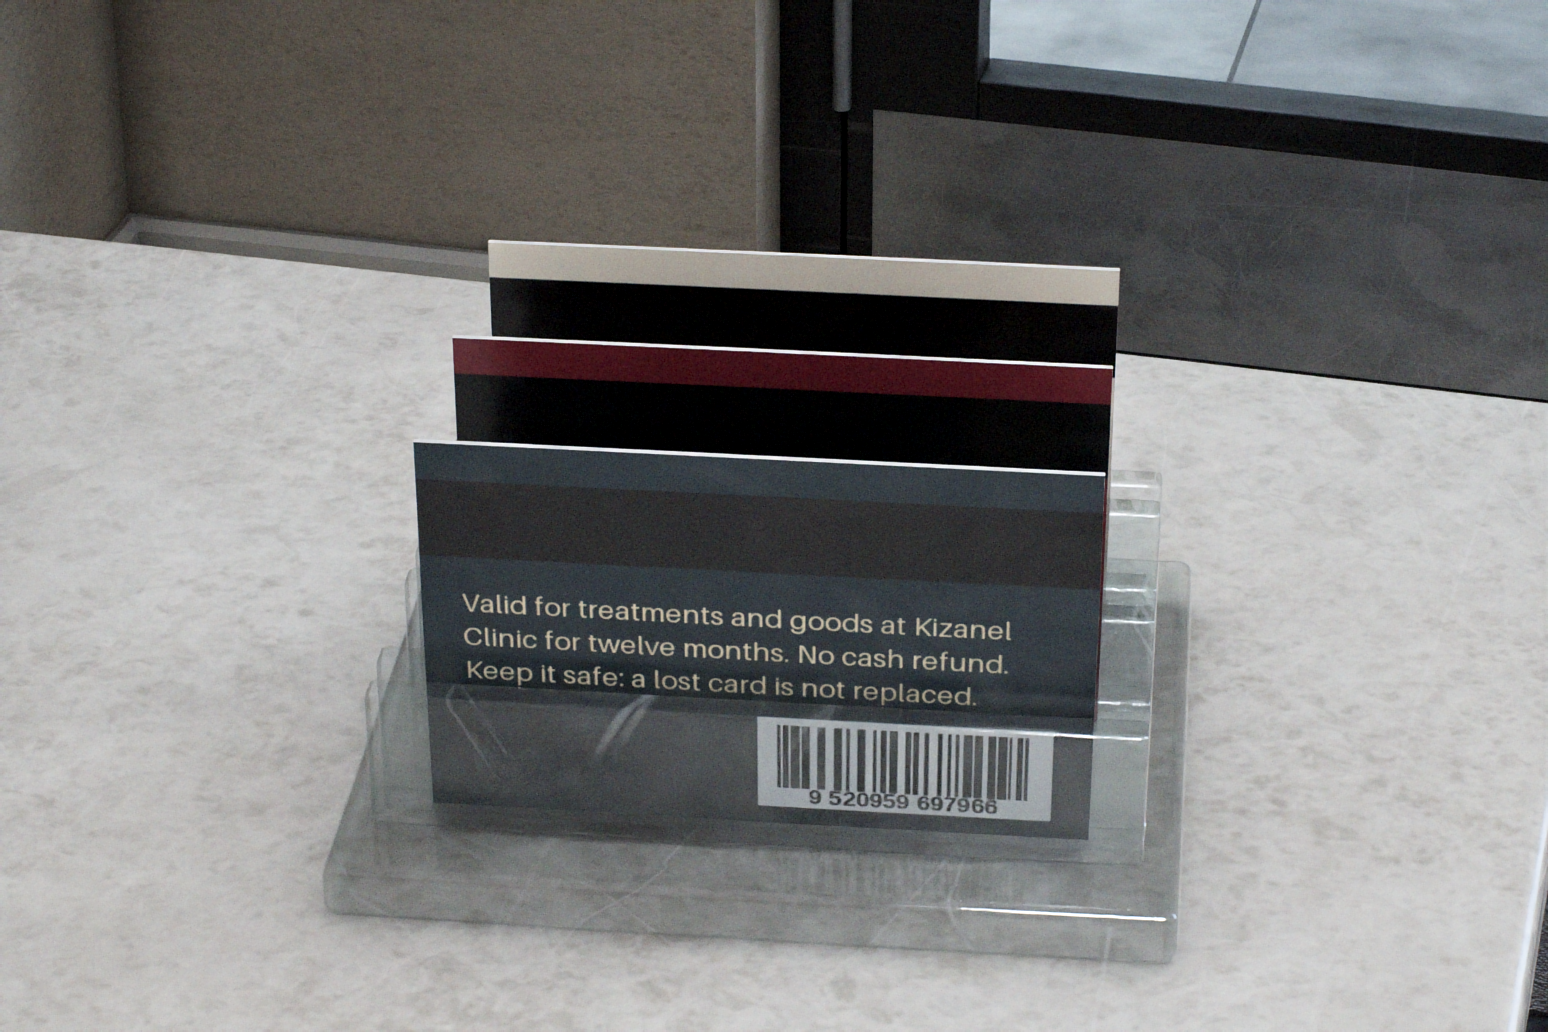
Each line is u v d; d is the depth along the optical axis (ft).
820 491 1.663
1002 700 1.704
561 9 9.345
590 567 1.692
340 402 2.125
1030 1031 1.662
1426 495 2.041
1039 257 9.619
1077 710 1.703
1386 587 1.964
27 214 9.285
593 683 1.720
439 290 2.236
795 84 9.547
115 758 1.835
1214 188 9.422
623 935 1.720
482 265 9.687
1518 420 2.108
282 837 1.782
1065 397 1.734
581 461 1.667
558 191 9.581
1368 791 1.812
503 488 1.677
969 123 9.492
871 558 1.676
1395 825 1.789
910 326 1.828
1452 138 9.219
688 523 1.677
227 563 1.984
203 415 2.113
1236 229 9.460
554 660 1.716
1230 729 1.856
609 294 1.836
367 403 2.124
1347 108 9.311
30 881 1.751
